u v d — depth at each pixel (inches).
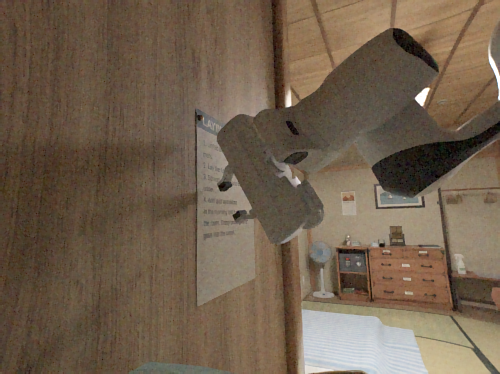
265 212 15.97
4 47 9.01
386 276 157.97
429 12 76.02
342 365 82.77
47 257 9.35
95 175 11.12
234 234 20.97
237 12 24.89
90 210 10.81
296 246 32.40
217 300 18.28
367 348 91.63
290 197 15.04
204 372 9.55
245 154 16.81
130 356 11.96
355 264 165.69
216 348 17.75
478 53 96.97
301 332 31.29
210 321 17.39
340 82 12.54
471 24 82.75
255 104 27.02
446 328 124.46
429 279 150.06
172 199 15.07
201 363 16.26
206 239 17.59
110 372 11.14
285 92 33.39
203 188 17.73
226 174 18.13
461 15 78.74
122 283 11.85
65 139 10.18
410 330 118.23
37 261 9.10
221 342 18.32
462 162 13.87
